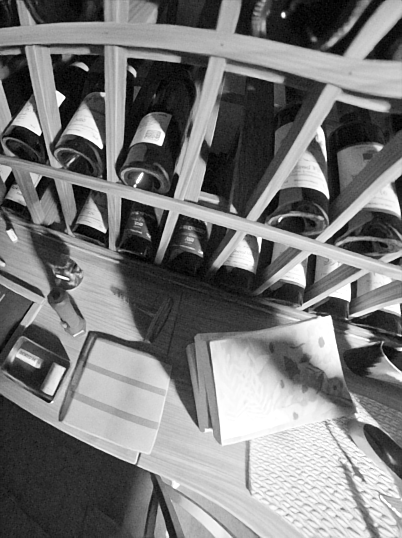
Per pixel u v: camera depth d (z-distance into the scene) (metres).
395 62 0.110
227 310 0.390
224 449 0.238
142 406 0.275
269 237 0.261
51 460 0.708
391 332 0.279
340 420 0.251
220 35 0.140
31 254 0.467
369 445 0.221
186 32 0.147
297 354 0.228
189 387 0.301
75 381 0.302
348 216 0.203
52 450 0.734
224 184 0.490
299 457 0.226
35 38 0.189
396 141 0.153
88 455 0.730
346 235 0.213
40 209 0.491
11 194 0.465
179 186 0.273
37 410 0.271
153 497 0.571
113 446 0.244
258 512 0.200
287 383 0.215
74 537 0.579
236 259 0.366
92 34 0.171
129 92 0.322
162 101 0.284
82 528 0.590
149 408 0.274
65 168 0.326
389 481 0.221
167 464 0.229
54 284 0.420
